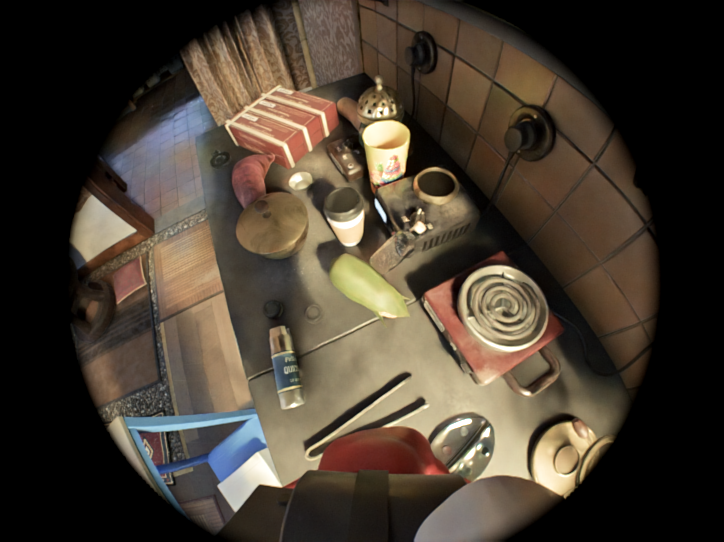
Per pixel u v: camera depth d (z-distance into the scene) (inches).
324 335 16.77
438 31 15.48
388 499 2.72
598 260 13.11
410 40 18.63
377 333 16.54
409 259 18.47
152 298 59.65
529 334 13.57
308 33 42.06
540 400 14.08
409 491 2.83
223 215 21.63
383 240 19.28
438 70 17.74
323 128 23.66
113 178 71.24
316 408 15.04
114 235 61.37
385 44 22.00
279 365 14.84
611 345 13.96
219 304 57.37
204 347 53.58
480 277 15.13
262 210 15.67
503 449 13.27
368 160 18.02
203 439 46.02
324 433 14.45
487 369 13.24
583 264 14.15
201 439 46.03
